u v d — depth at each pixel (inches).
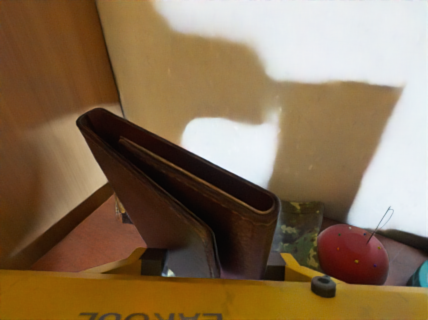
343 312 2.24
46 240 13.74
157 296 2.38
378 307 2.33
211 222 3.44
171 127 14.91
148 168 3.59
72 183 14.19
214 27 10.49
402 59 8.26
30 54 10.53
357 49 8.67
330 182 12.05
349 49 8.77
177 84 12.98
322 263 9.86
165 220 3.39
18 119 10.82
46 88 11.49
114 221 12.88
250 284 2.68
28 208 12.33
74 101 12.89
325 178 12.06
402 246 11.70
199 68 11.88
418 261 11.11
